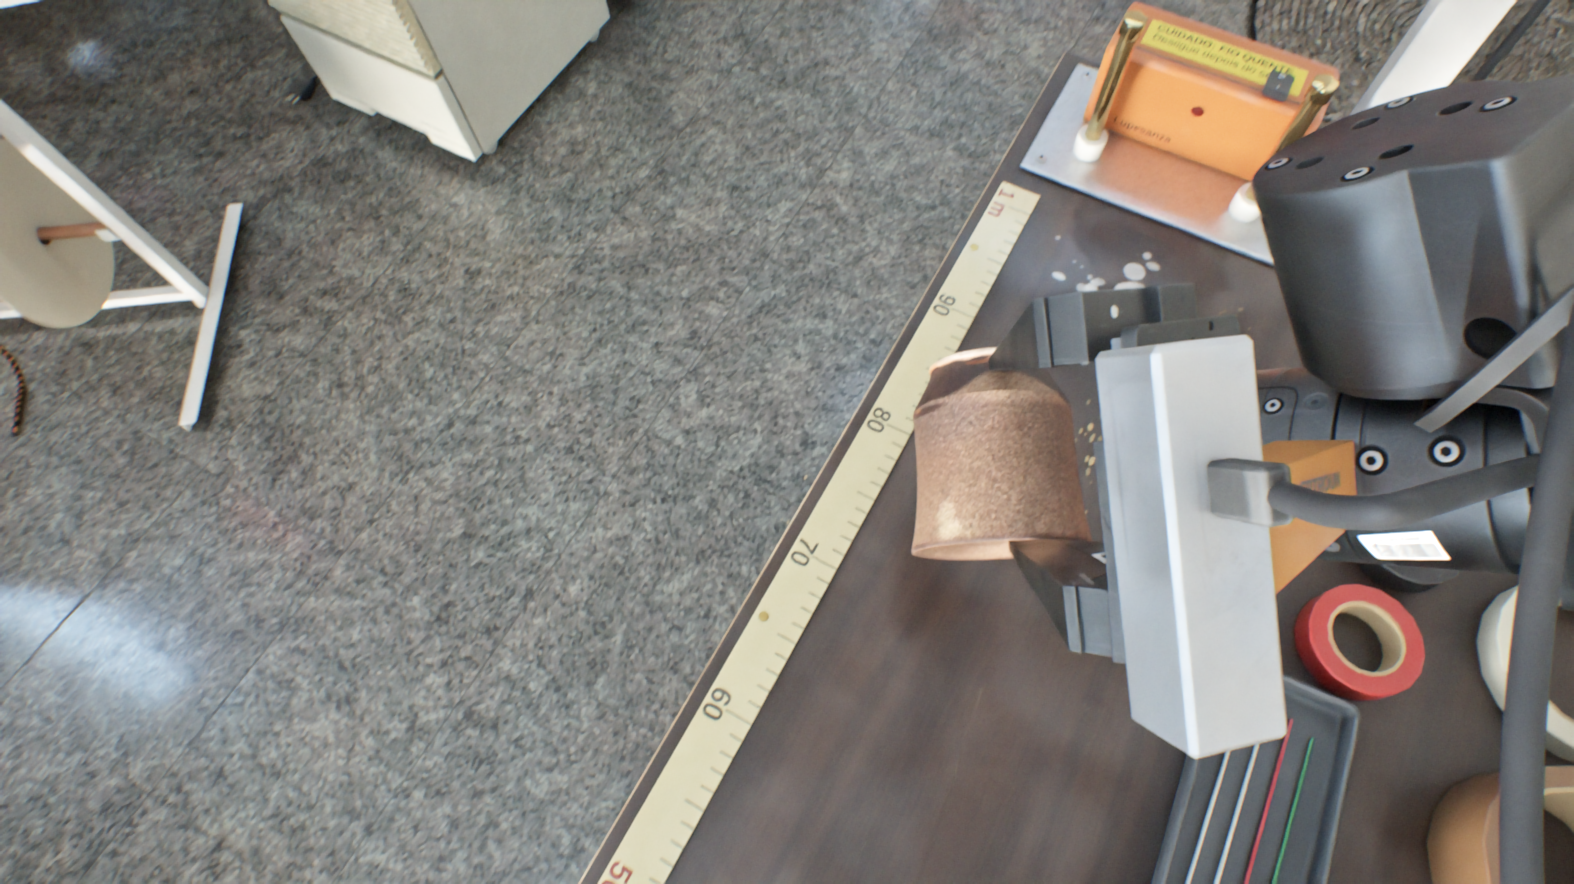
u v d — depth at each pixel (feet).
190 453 4.986
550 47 5.852
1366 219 0.666
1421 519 0.484
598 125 6.024
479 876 4.031
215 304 5.314
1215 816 1.515
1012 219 2.079
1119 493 0.668
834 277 5.449
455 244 5.599
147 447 5.006
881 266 5.480
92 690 4.421
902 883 1.487
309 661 4.468
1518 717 0.499
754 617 1.675
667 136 5.972
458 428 5.030
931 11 6.468
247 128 6.054
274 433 5.033
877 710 1.610
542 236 5.618
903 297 5.377
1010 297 1.999
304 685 4.416
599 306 5.379
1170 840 1.466
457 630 4.526
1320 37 6.262
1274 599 0.628
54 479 4.928
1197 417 0.609
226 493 4.876
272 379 5.188
